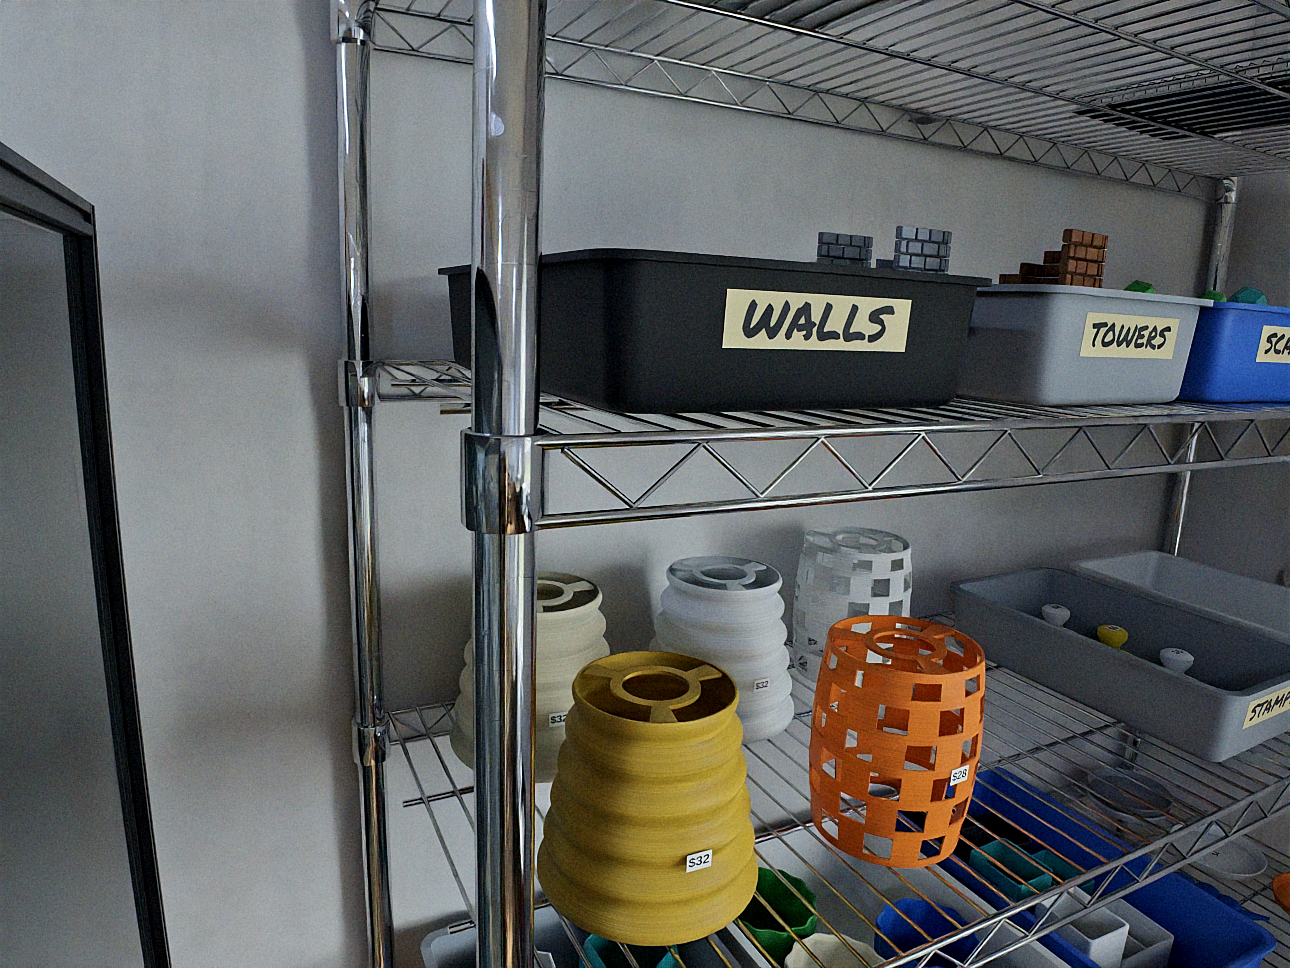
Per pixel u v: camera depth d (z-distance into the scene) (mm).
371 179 640
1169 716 695
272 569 664
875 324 402
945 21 858
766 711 694
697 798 462
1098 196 1019
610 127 718
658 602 840
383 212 649
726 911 475
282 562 667
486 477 291
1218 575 996
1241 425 1162
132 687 538
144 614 627
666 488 817
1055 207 987
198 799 673
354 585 667
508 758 317
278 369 637
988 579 930
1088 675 763
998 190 939
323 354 650
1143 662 708
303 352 643
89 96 546
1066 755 1233
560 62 687
